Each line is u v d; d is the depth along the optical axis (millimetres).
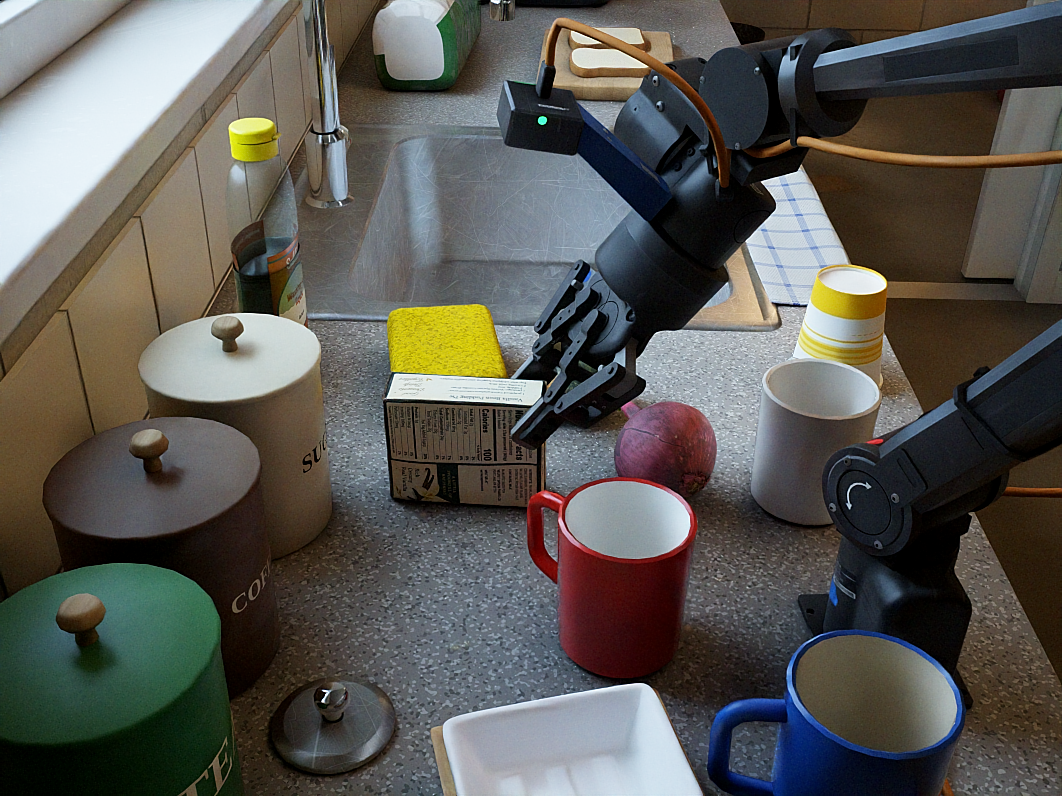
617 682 674
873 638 575
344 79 1667
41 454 709
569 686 670
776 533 794
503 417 770
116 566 556
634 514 699
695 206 684
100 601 506
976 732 647
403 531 789
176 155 971
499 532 790
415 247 1519
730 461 867
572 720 596
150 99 884
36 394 700
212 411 690
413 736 637
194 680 495
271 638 675
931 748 514
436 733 591
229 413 693
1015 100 2941
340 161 1234
